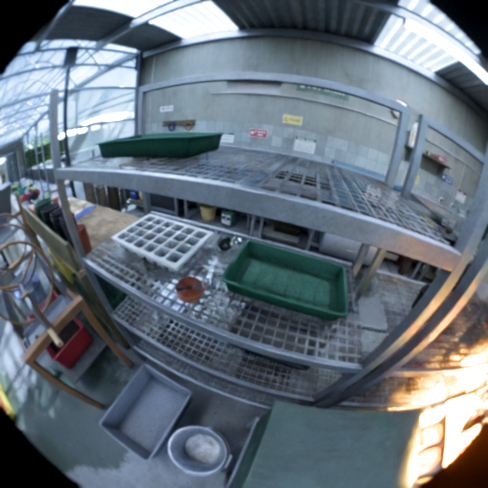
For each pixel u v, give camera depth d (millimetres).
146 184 296
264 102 2244
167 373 1102
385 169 2150
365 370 375
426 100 1378
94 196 2292
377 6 438
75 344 811
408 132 1756
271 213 254
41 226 746
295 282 644
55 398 561
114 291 1359
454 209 1892
